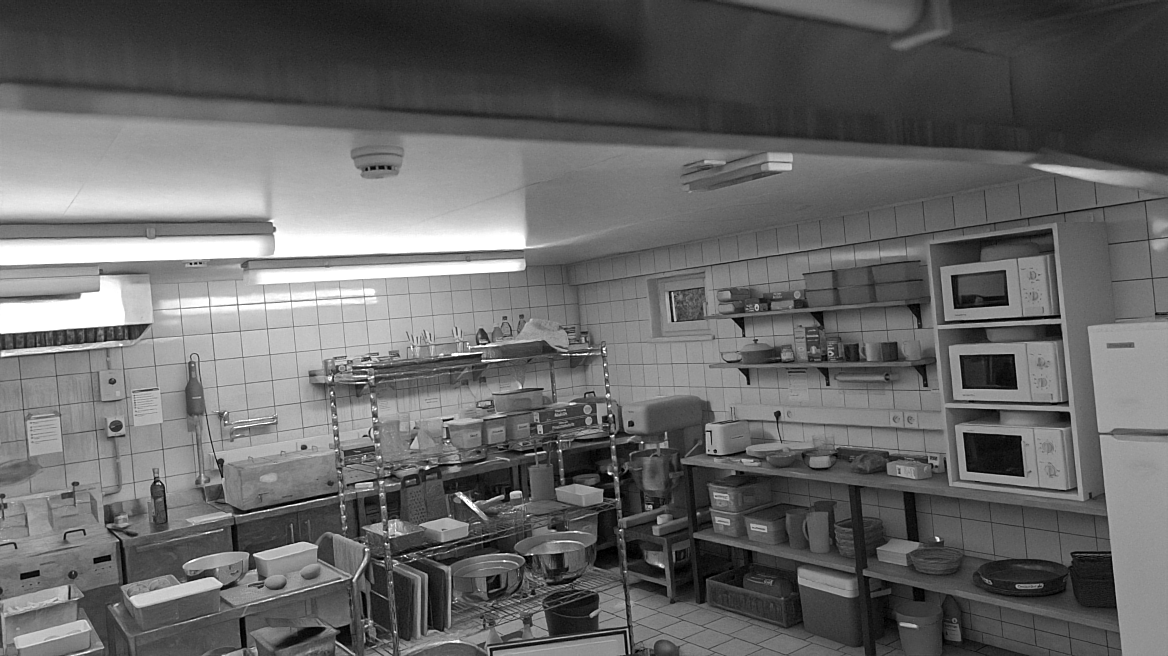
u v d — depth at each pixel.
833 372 4.881
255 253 2.955
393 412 5.871
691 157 2.490
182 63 0.367
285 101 0.391
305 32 0.441
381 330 5.855
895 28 0.486
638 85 0.568
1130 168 0.726
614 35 0.559
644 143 0.559
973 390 3.770
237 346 5.311
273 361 5.431
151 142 1.741
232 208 2.635
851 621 4.365
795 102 0.658
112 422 4.851
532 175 2.540
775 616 4.741
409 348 5.966
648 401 5.542
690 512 5.208
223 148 1.847
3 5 0.367
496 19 0.507
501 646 3.624
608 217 3.815
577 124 0.486
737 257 5.297
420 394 5.994
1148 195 3.481
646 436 5.493
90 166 1.904
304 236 3.482
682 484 5.650
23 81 0.333
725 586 5.029
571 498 4.144
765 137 0.578
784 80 0.653
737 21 0.626
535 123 0.474
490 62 0.503
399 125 0.450
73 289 3.788
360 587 3.473
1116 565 3.123
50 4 0.377
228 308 5.293
